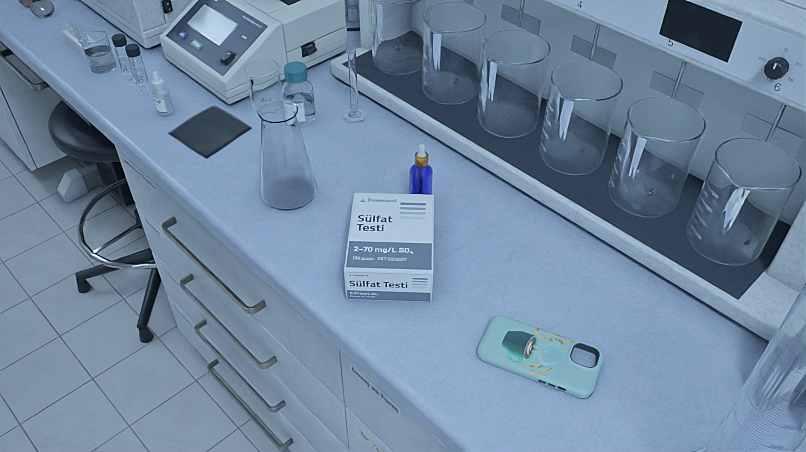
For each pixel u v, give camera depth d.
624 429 0.853
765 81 0.803
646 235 1.032
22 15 1.570
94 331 2.052
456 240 1.080
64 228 2.355
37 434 1.815
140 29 1.421
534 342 0.930
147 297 2.036
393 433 1.083
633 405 0.877
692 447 0.837
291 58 1.362
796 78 0.776
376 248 0.982
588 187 1.108
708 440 0.844
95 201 2.093
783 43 0.768
